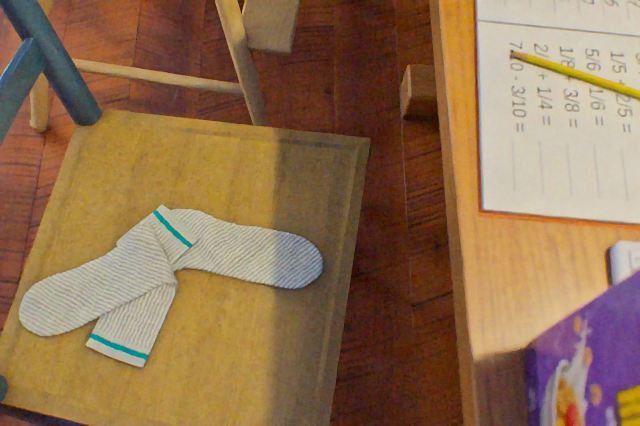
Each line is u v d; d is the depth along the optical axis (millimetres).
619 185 585
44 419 927
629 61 640
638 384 352
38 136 1432
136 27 1559
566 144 599
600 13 661
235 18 1119
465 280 550
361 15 1611
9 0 703
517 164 588
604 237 572
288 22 1192
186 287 842
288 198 899
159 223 863
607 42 647
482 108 609
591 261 563
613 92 624
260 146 928
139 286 823
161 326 818
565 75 629
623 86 619
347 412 1242
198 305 834
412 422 1241
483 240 565
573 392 430
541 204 574
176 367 802
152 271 823
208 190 897
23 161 1406
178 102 1485
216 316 829
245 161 917
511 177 582
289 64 1543
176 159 912
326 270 861
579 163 592
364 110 1505
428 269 1363
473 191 582
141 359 798
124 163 905
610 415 378
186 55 1536
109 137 920
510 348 529
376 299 1331
